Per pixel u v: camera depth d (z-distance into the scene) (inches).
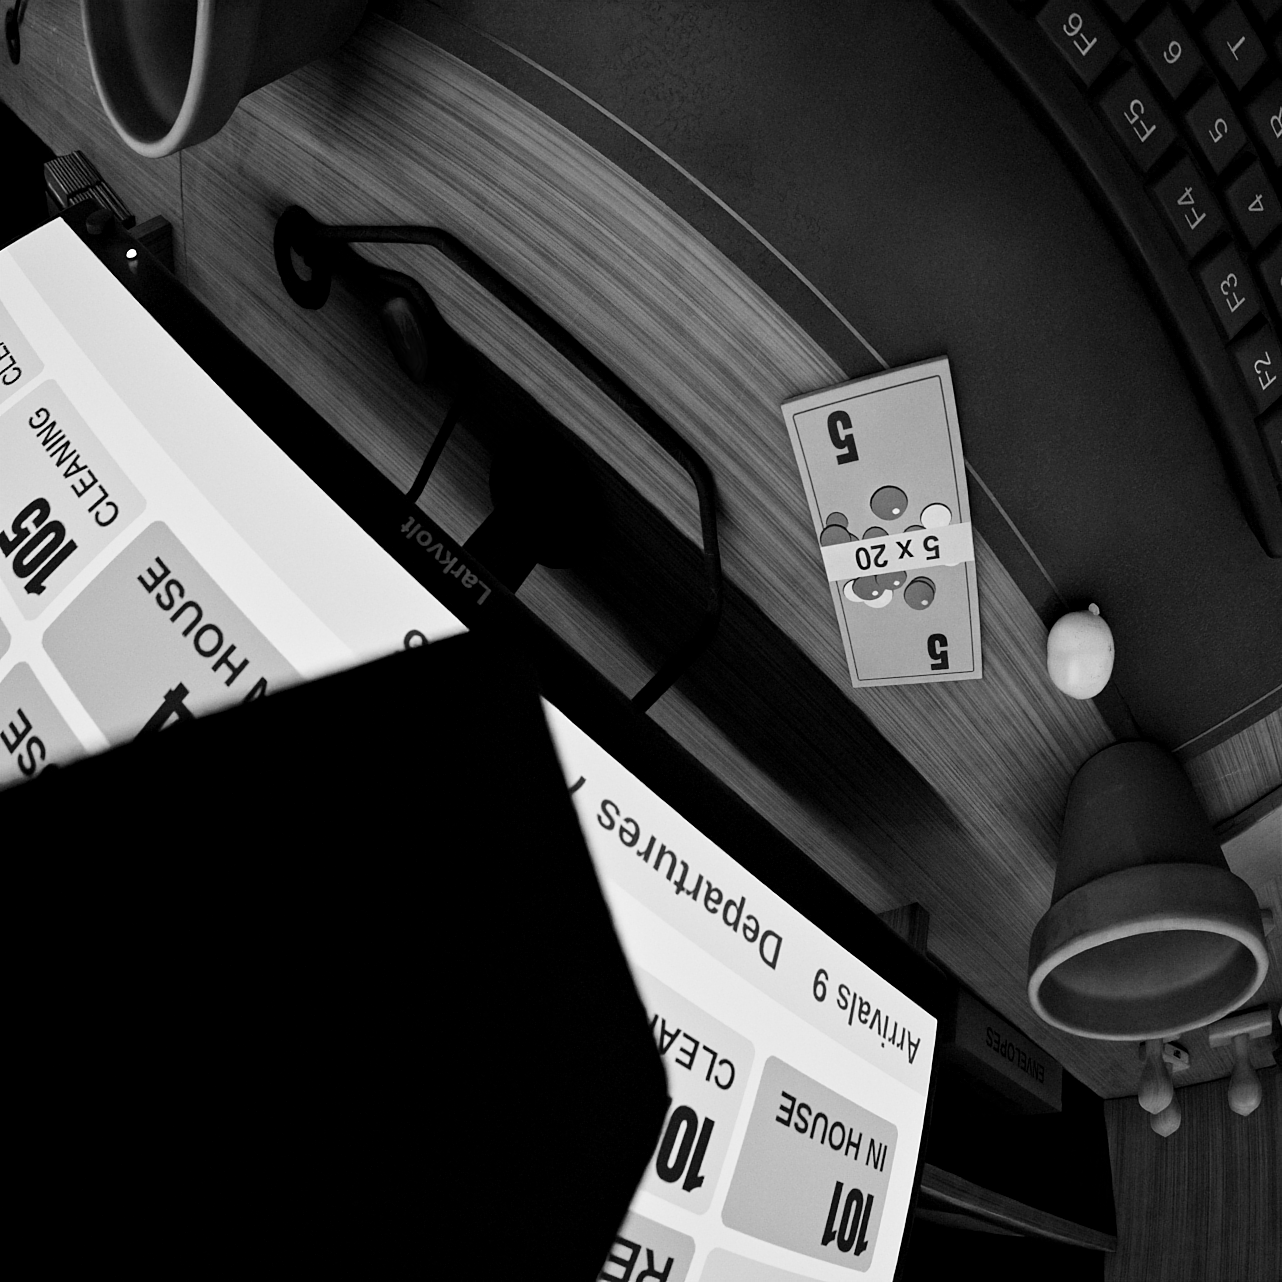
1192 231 3.30
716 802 7.33
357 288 9.76
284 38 4.83
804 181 5.87
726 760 13.73
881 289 6.27
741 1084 5.75
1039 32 3.15
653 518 10.30
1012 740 9.40
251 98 7.57
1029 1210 11.40
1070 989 7.96
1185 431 5.03
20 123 9.79
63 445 4.46
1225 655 6.14
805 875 7.57
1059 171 4.33
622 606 12.08
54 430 4.43
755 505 9.18
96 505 4.53
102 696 4.01
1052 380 5.78
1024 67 3.49
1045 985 7.78
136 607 4.49
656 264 7.40
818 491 8.24
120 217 10.47
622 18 5.33
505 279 8.49
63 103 8.73
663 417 8.94
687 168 6.35
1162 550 6.04
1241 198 2.78
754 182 6.14
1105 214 4.12
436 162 7.53
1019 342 5.75
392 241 8.46
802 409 7.57
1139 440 5.49
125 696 4.15
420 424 11.39
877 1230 5.57
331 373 11.58
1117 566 6.59
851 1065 6.54
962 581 7.91
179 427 5.44
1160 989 6.92
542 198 7.37
